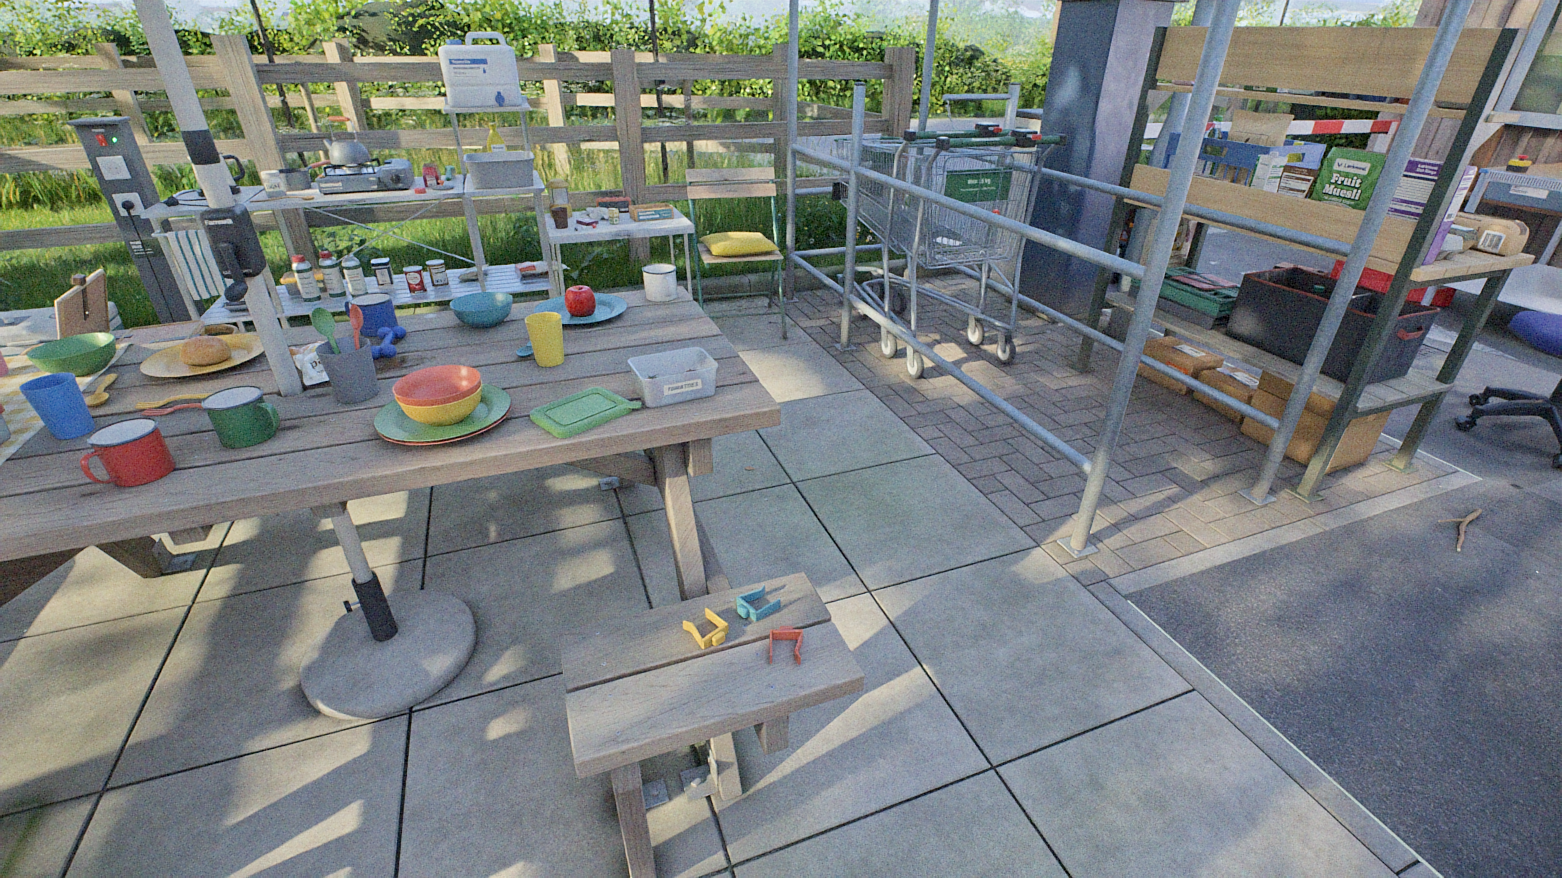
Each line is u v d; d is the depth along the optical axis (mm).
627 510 2312
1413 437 2535
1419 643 1829
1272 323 2593
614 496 2381
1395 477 2548
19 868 1280
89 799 1404
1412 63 1932
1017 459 2626
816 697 1139
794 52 3497
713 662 1176
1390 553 2159
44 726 1550
